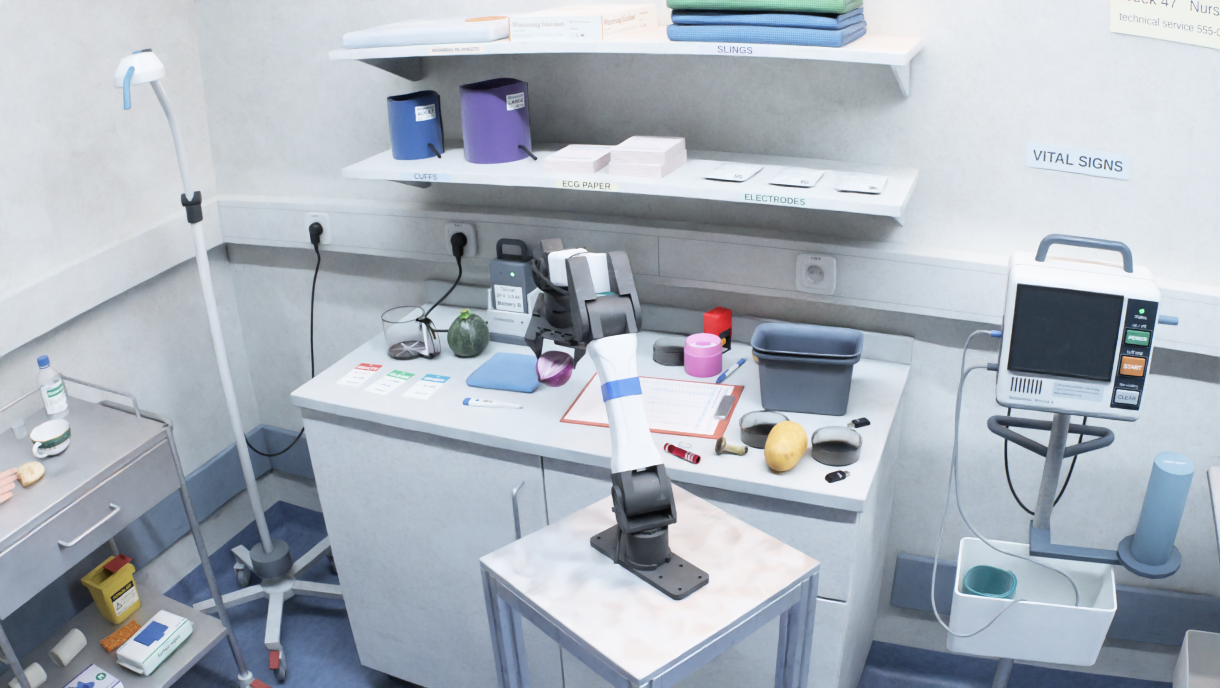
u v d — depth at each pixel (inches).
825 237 78.92
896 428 79.79
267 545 102.18
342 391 80.74
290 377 112.96
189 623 85.75
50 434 75.55
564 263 61.35
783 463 64.81
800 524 65.74
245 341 113.95
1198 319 66.15
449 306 97.39
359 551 86.18
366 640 91.73
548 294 67.26
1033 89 67.48
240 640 103.10
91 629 86.15
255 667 98.92
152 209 97.12
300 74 94.67
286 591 103.56
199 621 88.29
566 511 73.77
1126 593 79.26
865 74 72.74
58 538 67.34
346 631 105.02
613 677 49.98
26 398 84.01
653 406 75.52
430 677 89.91
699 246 82.15
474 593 81.97
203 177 103.62
